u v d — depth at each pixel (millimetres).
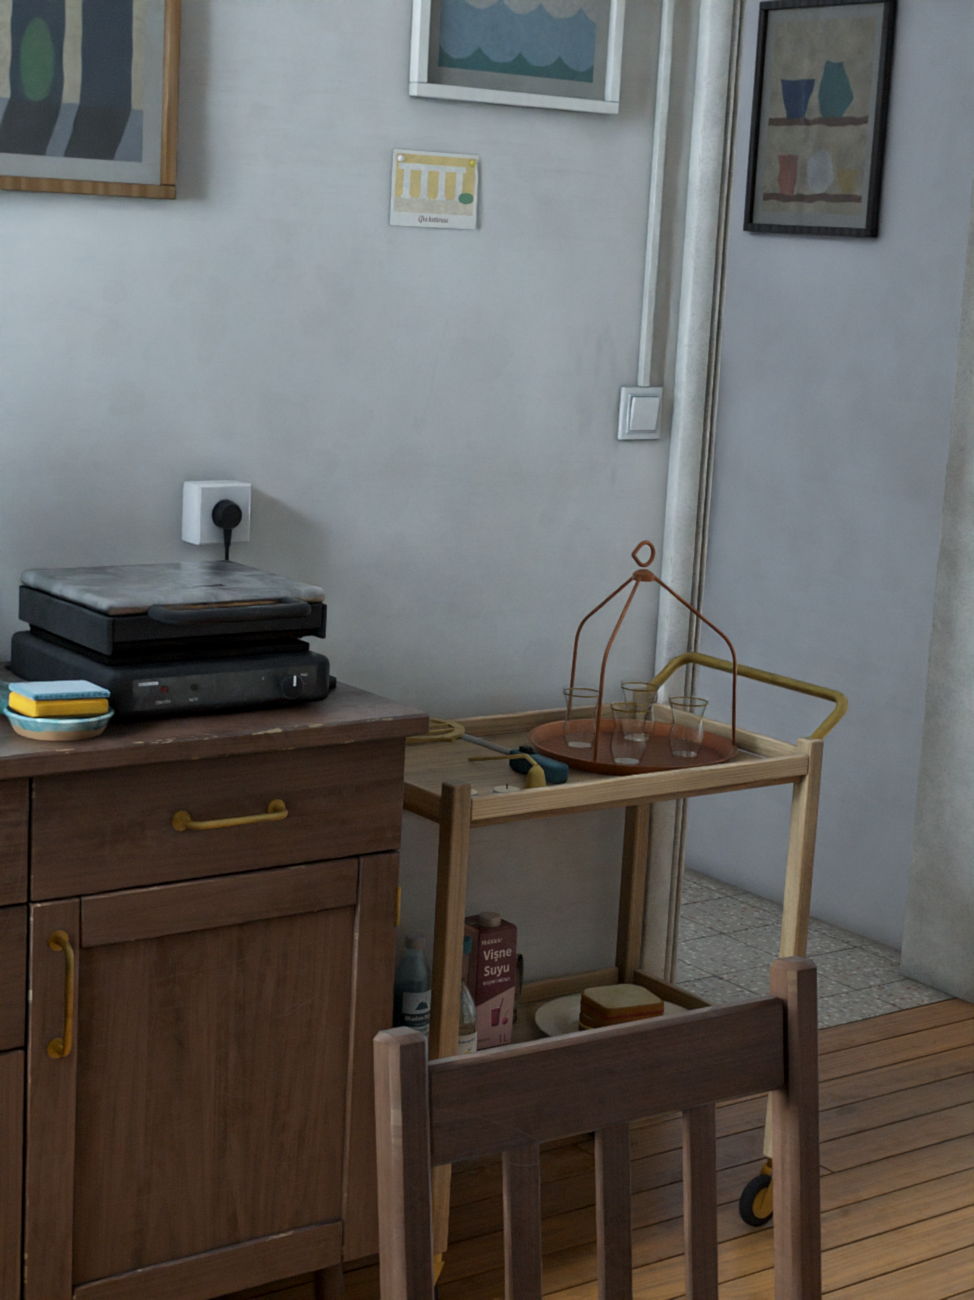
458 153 3205
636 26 3351
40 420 2898
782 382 4894
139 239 2934
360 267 3142
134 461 2989
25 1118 2548
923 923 4501
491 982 3278
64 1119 2573
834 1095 3894
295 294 3088
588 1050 1571
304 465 3147
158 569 2820
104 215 2899
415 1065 1482
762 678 3409
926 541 4585
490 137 3232
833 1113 3813
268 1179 2770
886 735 4713
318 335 3122
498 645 3410
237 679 2673
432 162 3178
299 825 2692
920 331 4560
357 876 2759
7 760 2426
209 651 2686
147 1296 2686
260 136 3012
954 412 4344
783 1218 1691
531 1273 1556
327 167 3082
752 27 4895
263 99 3004
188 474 3041
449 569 3329
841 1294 3155
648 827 3568
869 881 4782
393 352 3201
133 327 2952
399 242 3173
